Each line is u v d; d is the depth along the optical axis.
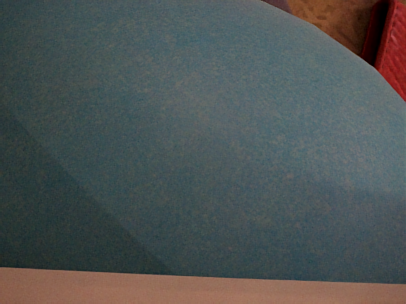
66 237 0.095
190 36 0.102
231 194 0.093
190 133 0.095
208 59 0.100
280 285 0.068
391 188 0.098
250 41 0.103
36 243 0.097
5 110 0.102
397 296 0.066
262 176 0.093
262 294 0.065
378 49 0.312
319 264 0.093
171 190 0.093
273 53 0.103
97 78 0.100
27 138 0.099
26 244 0.098
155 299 0.064
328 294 0.066
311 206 0.093
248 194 0.093
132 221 0.093
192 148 0.094
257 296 0.065
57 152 0.097
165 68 0.099
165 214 0.092
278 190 0.093
